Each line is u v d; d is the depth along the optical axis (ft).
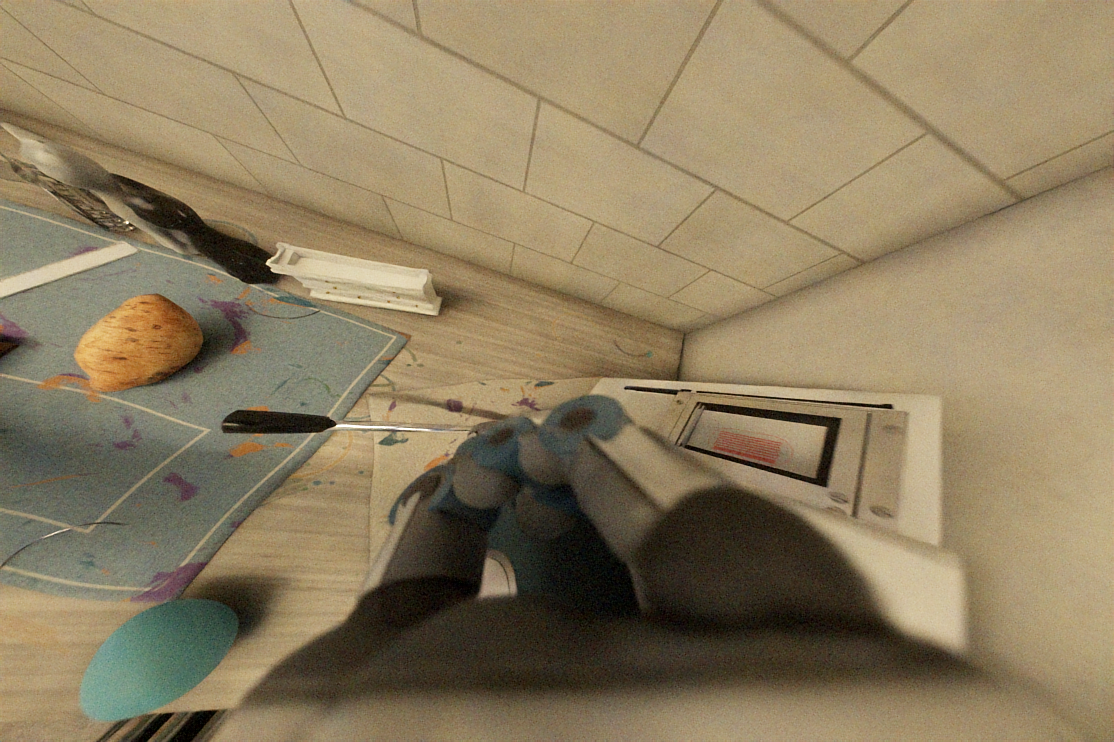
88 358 0.651
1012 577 0.414
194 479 0.743
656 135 0.572
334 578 0.774
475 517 0.271
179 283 0.858
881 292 0.727
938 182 0.557
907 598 0.218
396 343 1.007
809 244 0.765
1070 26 0.355
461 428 0.820
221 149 0.840
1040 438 0.439
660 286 1.102
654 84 0.492
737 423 0.613
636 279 1.086
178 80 0.654
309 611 0.740
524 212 0.853
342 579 0.779
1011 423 0.469
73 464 0.685
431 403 0.984
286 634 0.715
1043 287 0.495
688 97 0.501
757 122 0.517
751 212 0.703
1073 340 0.448
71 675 0.599
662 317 1.358
